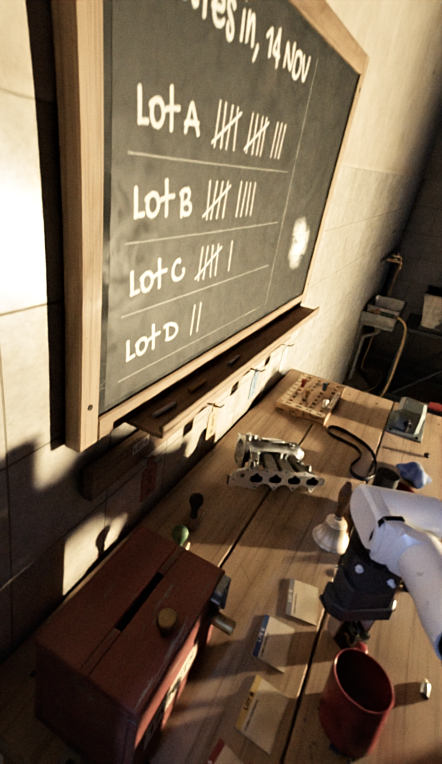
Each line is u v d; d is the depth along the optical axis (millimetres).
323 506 1115
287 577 910
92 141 485
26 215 479
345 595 738
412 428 1481
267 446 1188
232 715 687
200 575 695
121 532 932
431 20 1957
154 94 560
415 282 4112
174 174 645
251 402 1499
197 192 714
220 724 675
